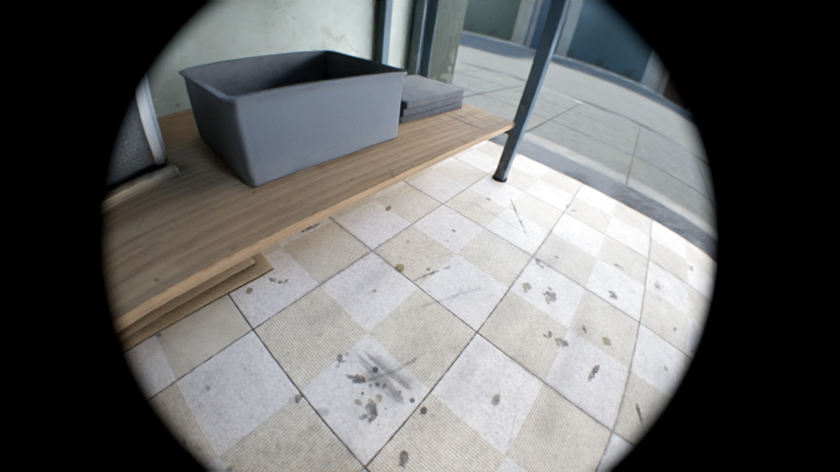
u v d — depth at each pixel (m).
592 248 0.773
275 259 0.605
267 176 0.438
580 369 0.491
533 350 0.514
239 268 0.554
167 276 0.290
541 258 0.713
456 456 0.371
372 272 0.612
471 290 0.607
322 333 0.492
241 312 0.499
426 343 0.503
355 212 0.763
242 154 0.391
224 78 0.519
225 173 0.458
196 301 0.491
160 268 0.296
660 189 1.191
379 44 1.053
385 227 0.731
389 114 0.579
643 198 1.079
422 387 0.443
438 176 0.969
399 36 1.135
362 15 0.950
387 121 0.586
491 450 0.380
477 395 0.442
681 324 0.590
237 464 0.320
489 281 0.633
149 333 0.426
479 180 0.983
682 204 1.117
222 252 0.329
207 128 0.467
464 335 0.524
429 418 0.408
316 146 0.482
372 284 0.587
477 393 0.444
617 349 0.529
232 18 0.649
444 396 0.436
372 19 0.990
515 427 0.407
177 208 0.377
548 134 1.493
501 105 1.812
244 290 0.535
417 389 0.440
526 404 0.436
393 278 0.606
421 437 0.386
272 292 0.541
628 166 1.336
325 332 0.494
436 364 0.475
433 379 0.455
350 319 0.520
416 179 0.935
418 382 0.449
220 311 0.493
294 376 0.429
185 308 0.476
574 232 0.820
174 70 0.612
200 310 0.487
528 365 0.490
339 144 0.520
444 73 1.404
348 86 0.463
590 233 0.828
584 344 0.533
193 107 0.482
